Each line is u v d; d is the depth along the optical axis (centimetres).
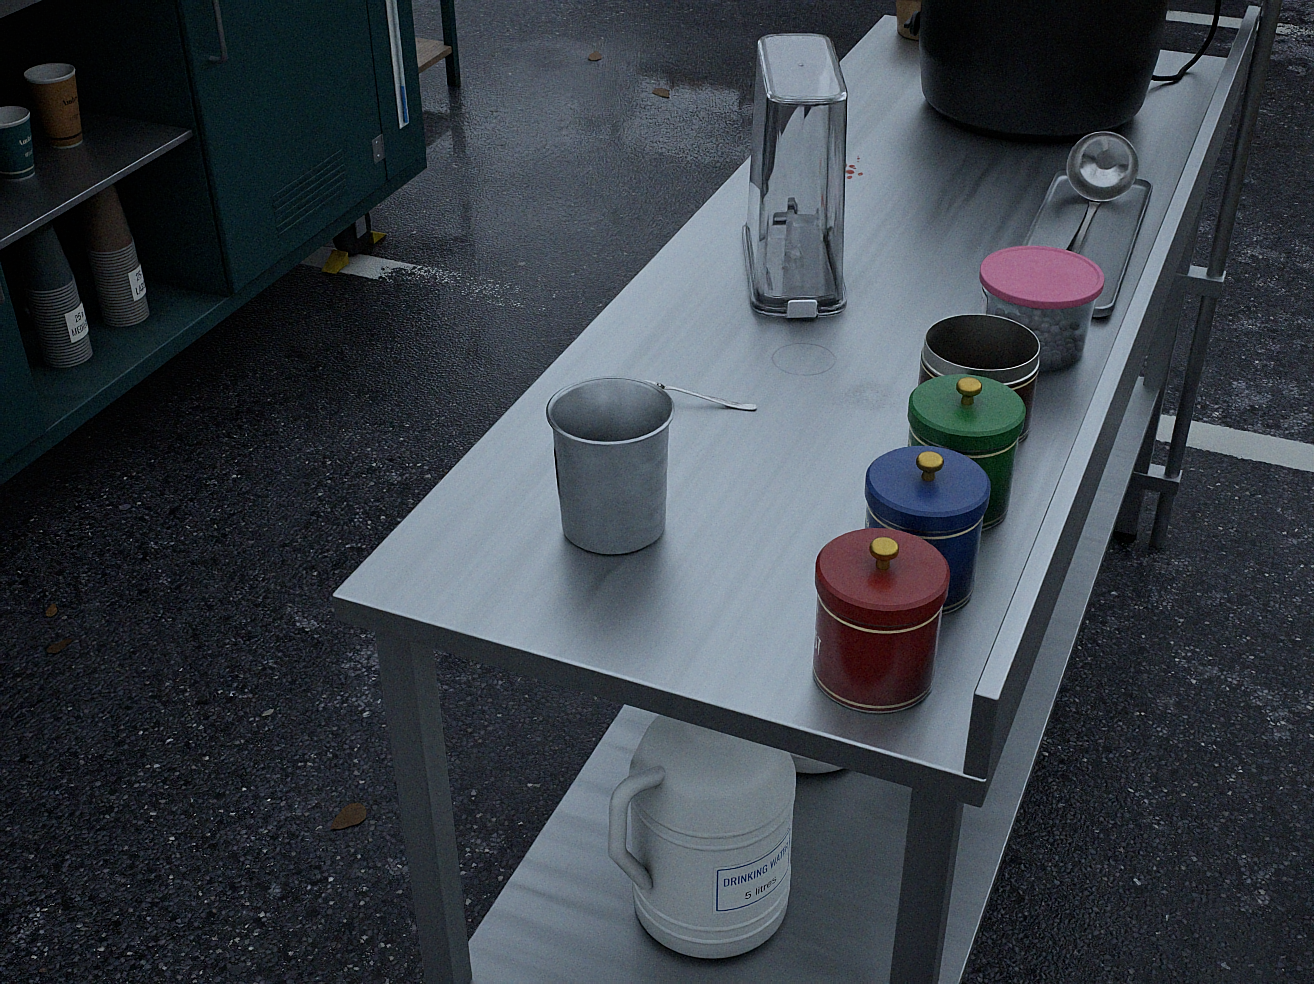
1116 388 144.5
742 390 160.0
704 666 125.8
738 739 158.9
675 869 161.3
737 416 156.0
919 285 178.0
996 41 202.0
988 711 111.6
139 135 297.3
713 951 167.2
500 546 139.1
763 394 159.3
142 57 295.1
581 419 139.5
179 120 299.7
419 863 153.8
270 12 309.0
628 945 170.5
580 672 126.6
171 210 313.0
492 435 153.7
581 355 166.1
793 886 176.9
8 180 280.9
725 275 180.5
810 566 136.2
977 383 136.0
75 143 293.3
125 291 306.5
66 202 273.5
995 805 186.6
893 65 234.6
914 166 204.7
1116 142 193.4
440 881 154.1
